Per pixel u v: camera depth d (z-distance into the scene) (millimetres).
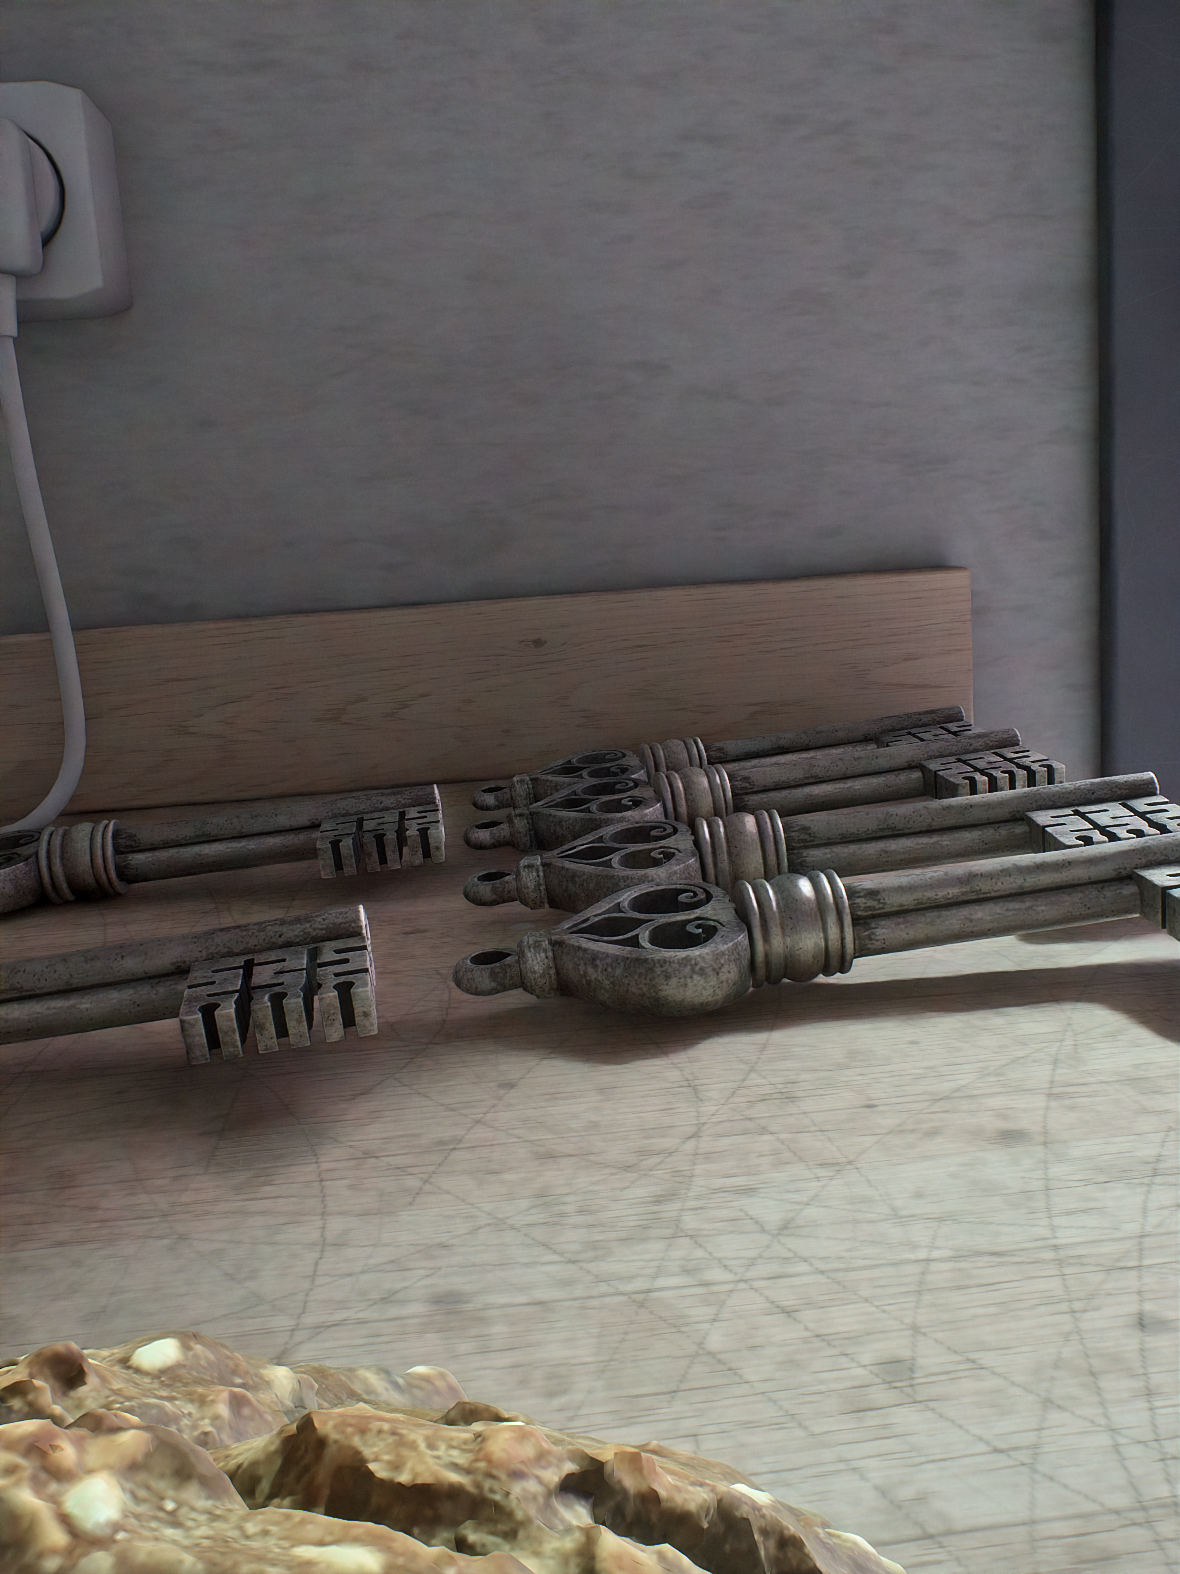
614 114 467
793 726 488
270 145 459
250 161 459
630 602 476
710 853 296
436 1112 208
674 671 481
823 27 468
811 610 482
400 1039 239
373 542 483
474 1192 182
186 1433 75
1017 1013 231
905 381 490
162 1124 210
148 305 464
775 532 494
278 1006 219
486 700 477
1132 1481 120
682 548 493
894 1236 164
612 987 235
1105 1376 135
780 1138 191
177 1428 75
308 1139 202
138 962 233
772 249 478
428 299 471
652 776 409
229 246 463
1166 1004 231
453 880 347
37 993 232
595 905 257
